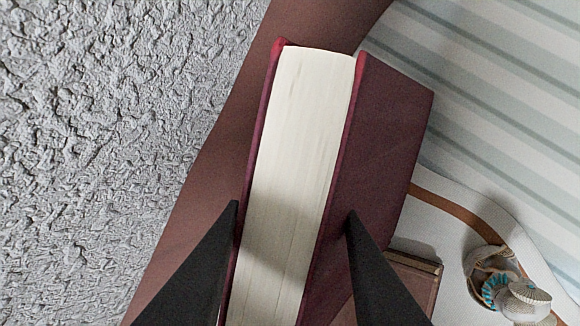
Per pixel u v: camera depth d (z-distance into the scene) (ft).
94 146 0.692
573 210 0.958
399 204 1.058
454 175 1.079
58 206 0.711
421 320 0.385
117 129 0.712
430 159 1.104
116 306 1.167
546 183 0.977
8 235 0.657
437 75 1.064
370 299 0.409
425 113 1.001
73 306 0.969
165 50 0.686
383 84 0.536
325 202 0.484
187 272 0.422
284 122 0.499
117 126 0.707
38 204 0.669
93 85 0.609
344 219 0.550
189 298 0.388
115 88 0.648
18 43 0.480
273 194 0.518
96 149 0.700
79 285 0.932
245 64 0.914
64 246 0.796
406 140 0.843
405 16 1.081
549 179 0.973
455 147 1.068
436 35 1.050
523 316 0.743
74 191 0.721
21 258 0.717
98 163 0.727
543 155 0.972
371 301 0.406
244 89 0.981
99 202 0.800
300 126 0.489
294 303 0.521
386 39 1.114
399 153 0.809
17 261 0.713
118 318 1.233
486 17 0.988
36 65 0.515
